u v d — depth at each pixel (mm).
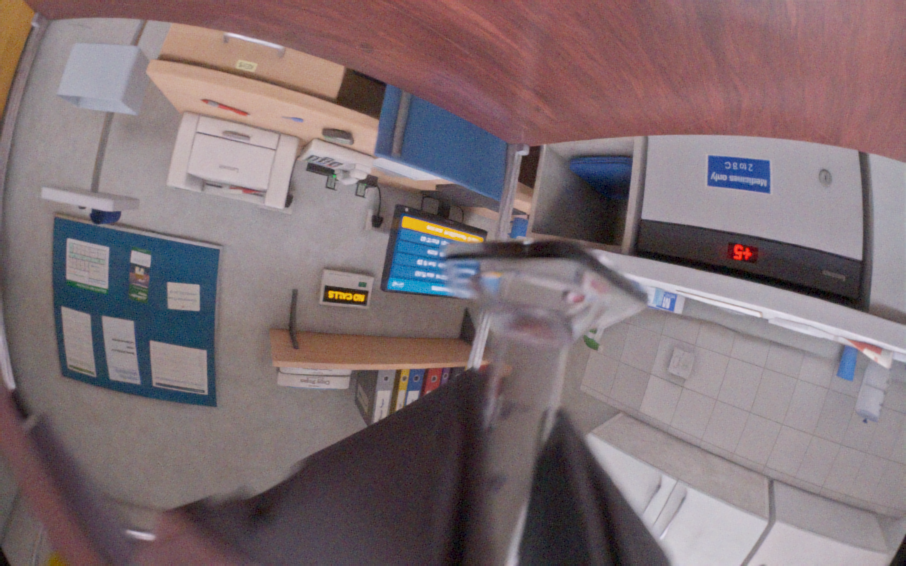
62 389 484
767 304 320
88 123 513
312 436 1321
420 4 253
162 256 833
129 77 373
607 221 1118
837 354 356
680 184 526
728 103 220
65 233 508
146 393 803
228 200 984
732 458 628
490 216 1631
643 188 625
